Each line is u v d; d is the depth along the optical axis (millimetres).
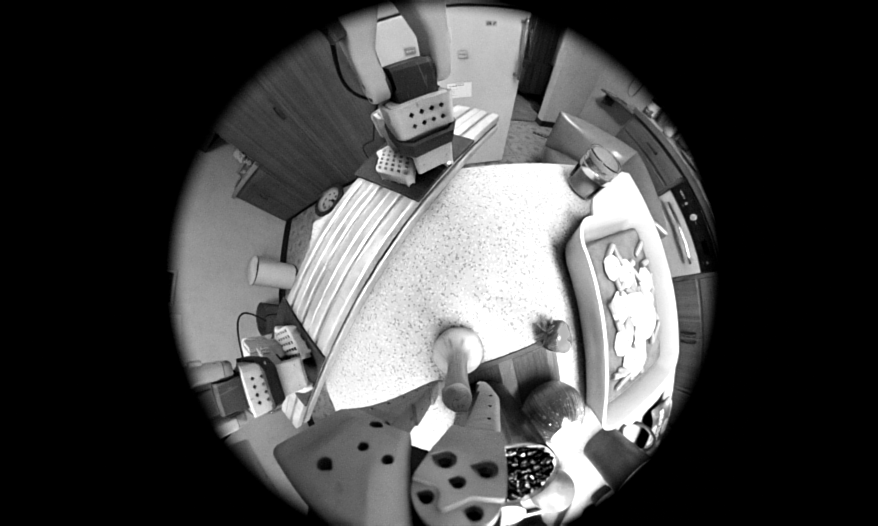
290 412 147
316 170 979
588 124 435
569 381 149
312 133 645
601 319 109
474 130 186
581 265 134
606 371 96
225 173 470
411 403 62
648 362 96
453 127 94
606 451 73
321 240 187
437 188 200
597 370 112
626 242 134
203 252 387
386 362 186
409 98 64
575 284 155
